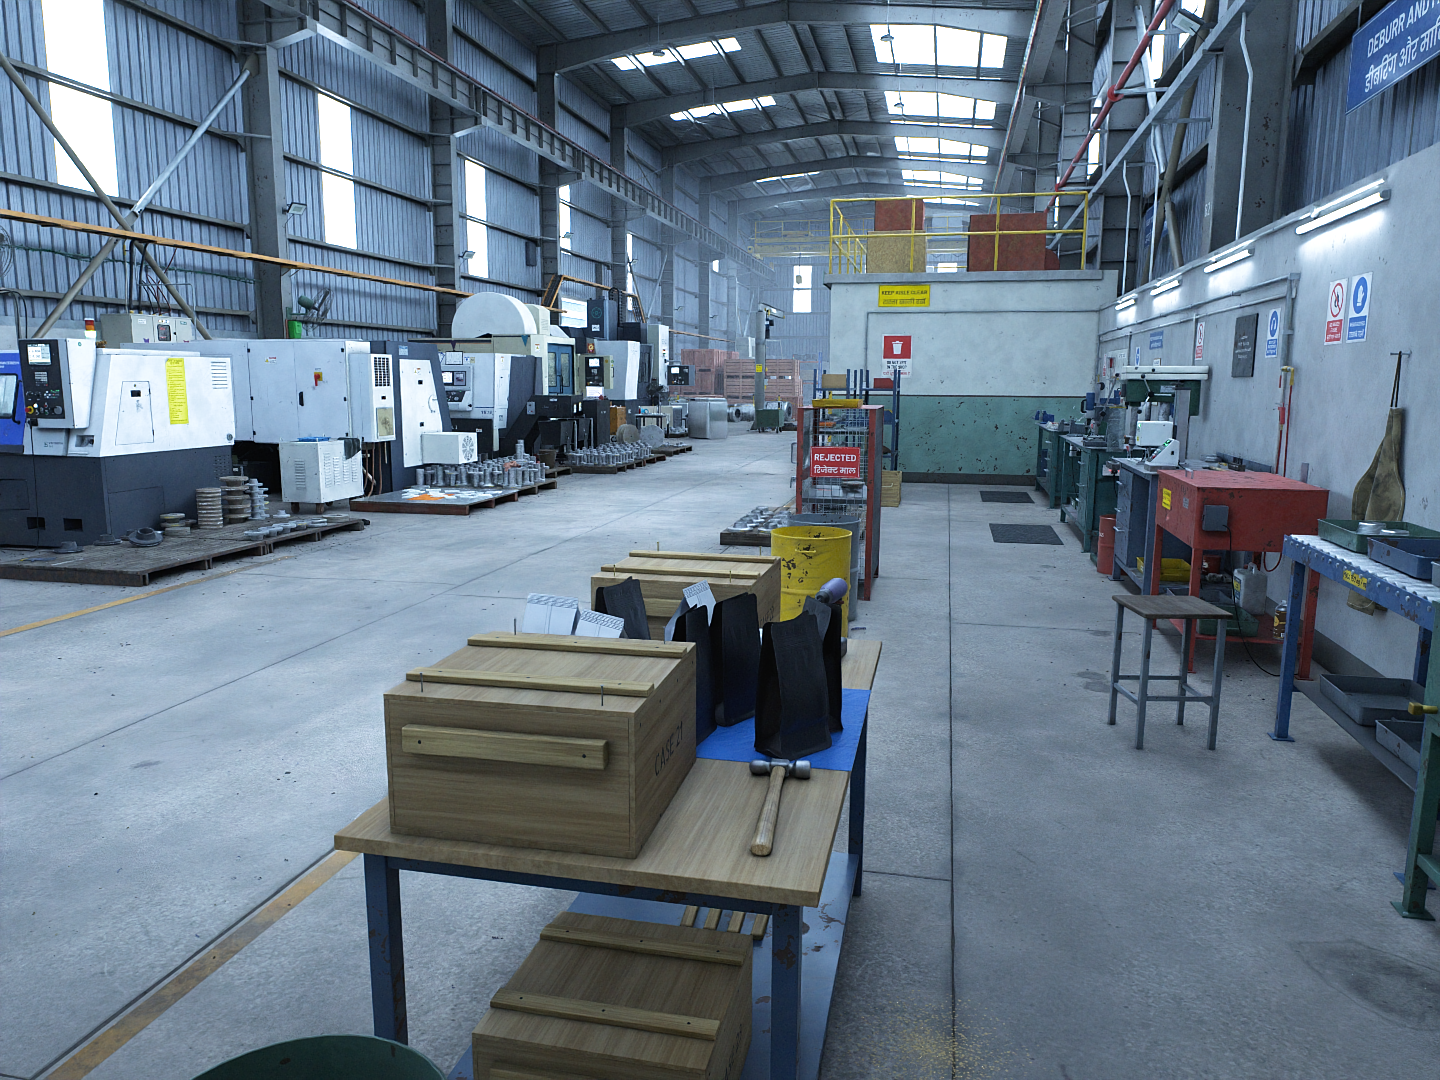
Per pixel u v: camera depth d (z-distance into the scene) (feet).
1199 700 12.783
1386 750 10.736
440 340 62.174
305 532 28.306
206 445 30.065
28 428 26.665
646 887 4.776
